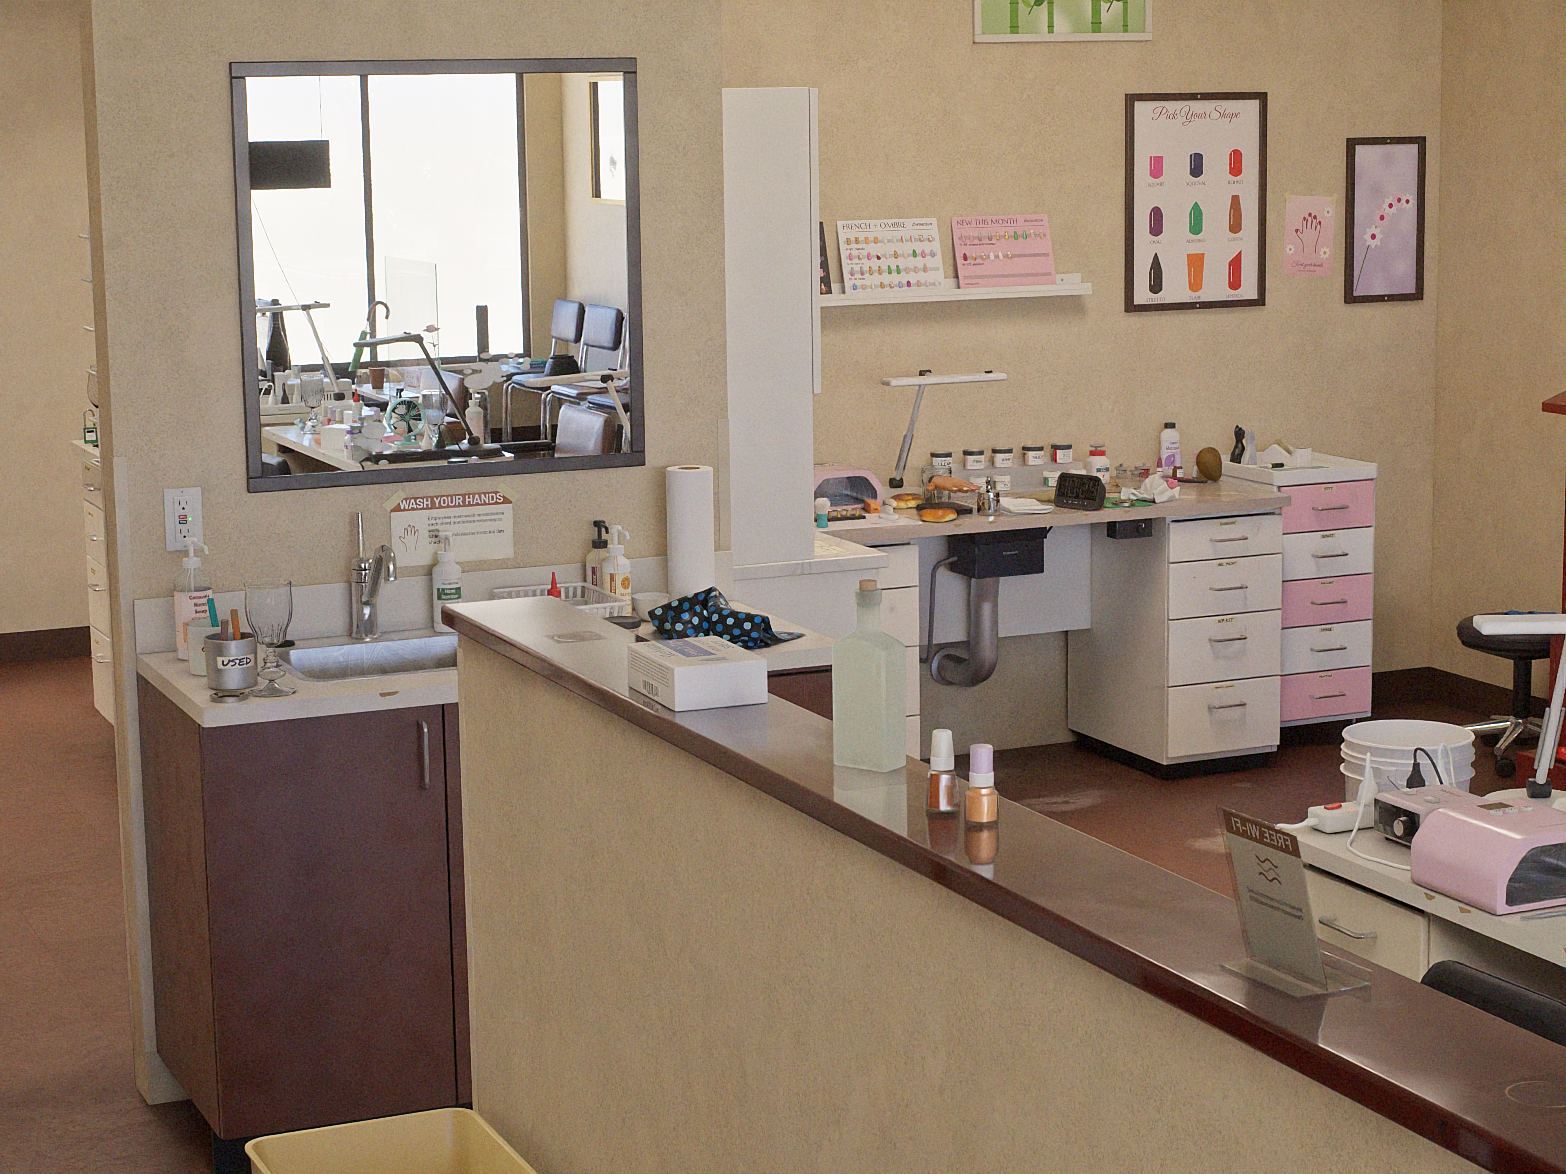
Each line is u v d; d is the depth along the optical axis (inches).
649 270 220.82
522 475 219.01
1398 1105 77.60
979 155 314.40
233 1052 194.63
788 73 303.90
